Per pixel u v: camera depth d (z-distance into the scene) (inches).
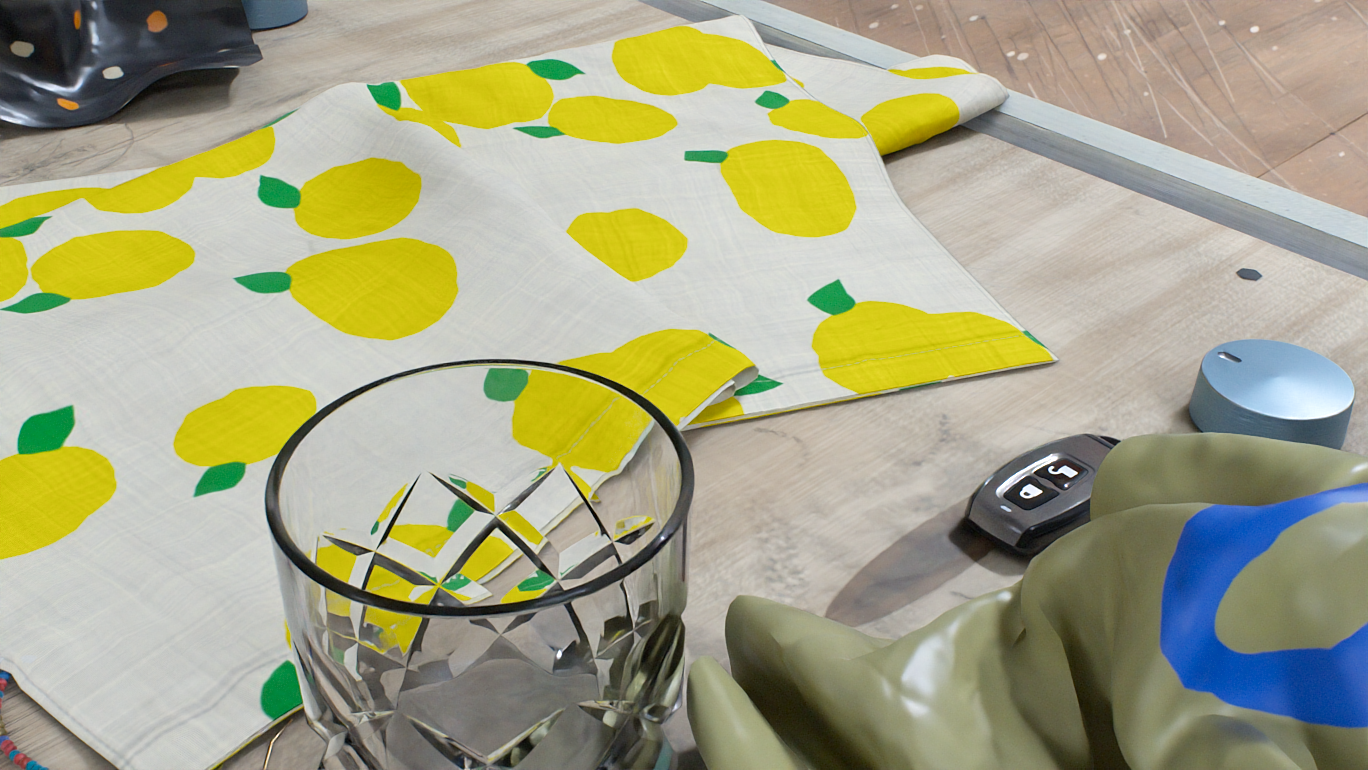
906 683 12.53
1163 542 11.83
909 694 12.47
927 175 24.21
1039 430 18.52
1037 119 25.38
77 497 16.98
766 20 28.92
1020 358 19.65
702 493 17.39
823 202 22.88
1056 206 23.40
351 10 29.75
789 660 13.02
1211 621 11.34
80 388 18.20
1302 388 18.17
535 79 25.66
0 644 14.89
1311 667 11.24
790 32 28.43
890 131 24.38
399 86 24.84
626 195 22.16
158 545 16.29
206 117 25.55
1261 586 11.28
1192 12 98.44
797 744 13.85
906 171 24.31
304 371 19.00
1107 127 25.16
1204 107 85.99
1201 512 11.67
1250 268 21.91
